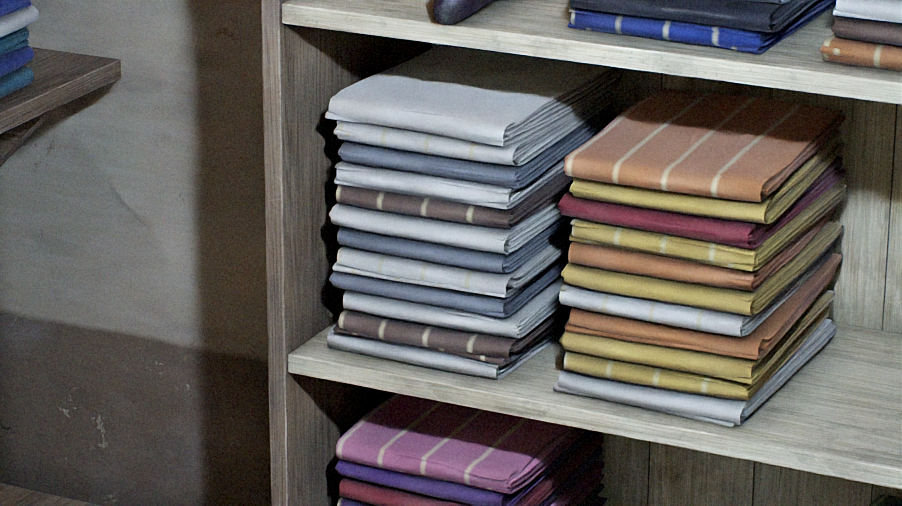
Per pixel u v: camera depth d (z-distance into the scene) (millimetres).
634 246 2464
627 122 2569
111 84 3047
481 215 2527
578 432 2736
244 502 3149
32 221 3157
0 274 3202
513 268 2549
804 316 2602
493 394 2551
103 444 3215
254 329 3066
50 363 3211
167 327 3119
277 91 2546
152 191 3068
